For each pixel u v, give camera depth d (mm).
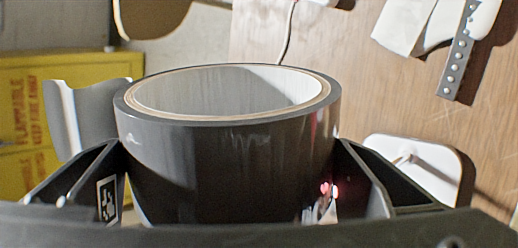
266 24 357
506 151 210
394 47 254
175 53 1819
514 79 201
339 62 301
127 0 524
